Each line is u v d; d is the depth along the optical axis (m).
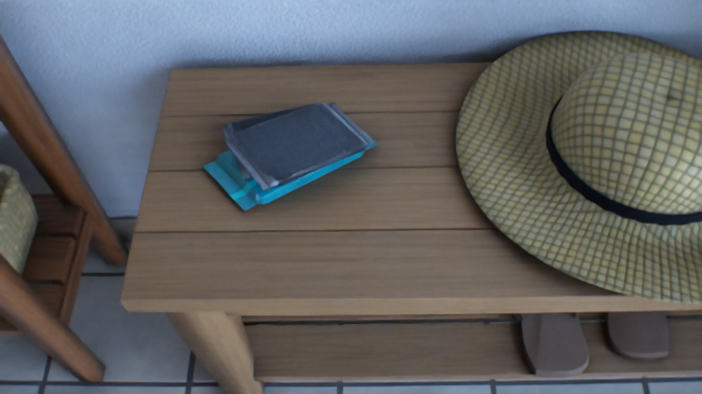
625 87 0.673
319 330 1.008
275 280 0.690
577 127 0.684
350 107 0.820
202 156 0.783
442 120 0.804
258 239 0.718
